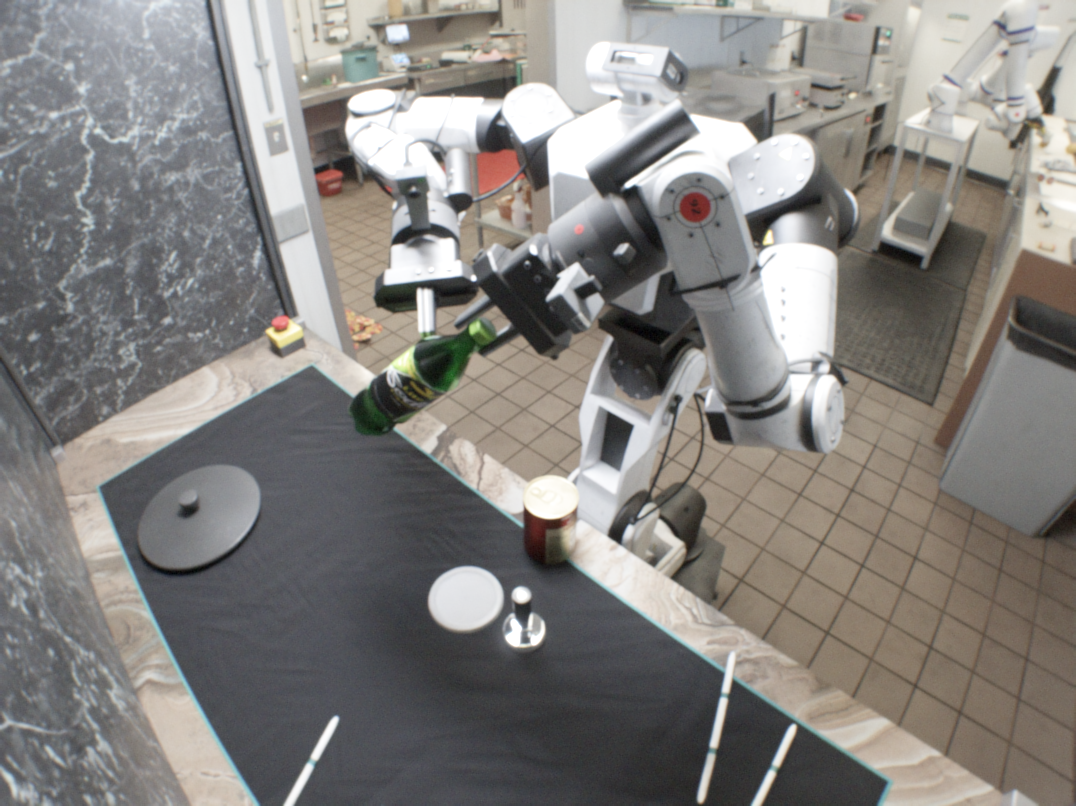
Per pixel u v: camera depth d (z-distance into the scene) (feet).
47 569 2.050
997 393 5.214
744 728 2.097
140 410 3.890
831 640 4.982
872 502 6.268
